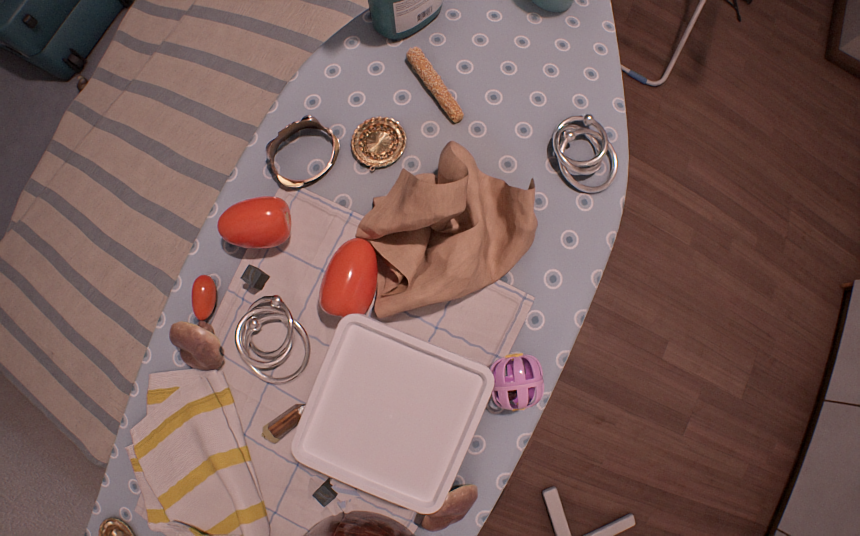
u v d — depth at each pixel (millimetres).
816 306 1241
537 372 328
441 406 297
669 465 1176
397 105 401
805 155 1328
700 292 1254
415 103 401
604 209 386
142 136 764
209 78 780
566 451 1190
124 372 689
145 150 759
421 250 349
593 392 1215
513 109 400
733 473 1163
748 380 1209
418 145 395
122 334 708
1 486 562
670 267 1266
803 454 1151
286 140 397
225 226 340
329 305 330
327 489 329
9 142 885
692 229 1283
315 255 380
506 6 419
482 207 344
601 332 1240
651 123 1336
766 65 1387
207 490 343
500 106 400
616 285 1259
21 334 706
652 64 1373
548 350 368
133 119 771
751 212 1292
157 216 738
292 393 363
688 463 1174
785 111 1356
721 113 1348
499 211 376
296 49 786
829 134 1344
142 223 737
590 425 1201
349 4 795
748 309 1244
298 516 347
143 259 727
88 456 660
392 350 303
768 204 1297
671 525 1143
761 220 1288
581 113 400
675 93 1356
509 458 355
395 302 341
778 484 1149
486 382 293
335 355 299
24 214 745
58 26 790
